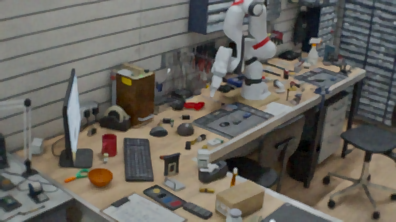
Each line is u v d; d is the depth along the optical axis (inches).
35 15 99.30
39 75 104.39
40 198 85.65
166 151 110.33
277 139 113.54
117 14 116.52
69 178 96.11
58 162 102.35
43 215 83.87
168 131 119.23
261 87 139.47
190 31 138.94
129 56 123.42
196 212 89.10
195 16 134.32
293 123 116.08
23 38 98.65
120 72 117.92
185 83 138.39
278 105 137.64
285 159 117.78
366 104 202.46
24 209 83.51
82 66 112.93
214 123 124.61
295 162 164.49
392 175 172.24
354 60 201.20
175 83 139.67
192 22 135.46
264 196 92.06
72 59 110.14
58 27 105.21
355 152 187.25
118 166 103.01
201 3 132.02
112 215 87.07
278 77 158.36
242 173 129.08
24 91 102.47
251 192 90.41
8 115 100.84
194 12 134.20
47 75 106.04
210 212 89.18
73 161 93.48
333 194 151.89
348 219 146.86
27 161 92.76
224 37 150.95
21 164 97.08
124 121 116.29
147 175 99.59
